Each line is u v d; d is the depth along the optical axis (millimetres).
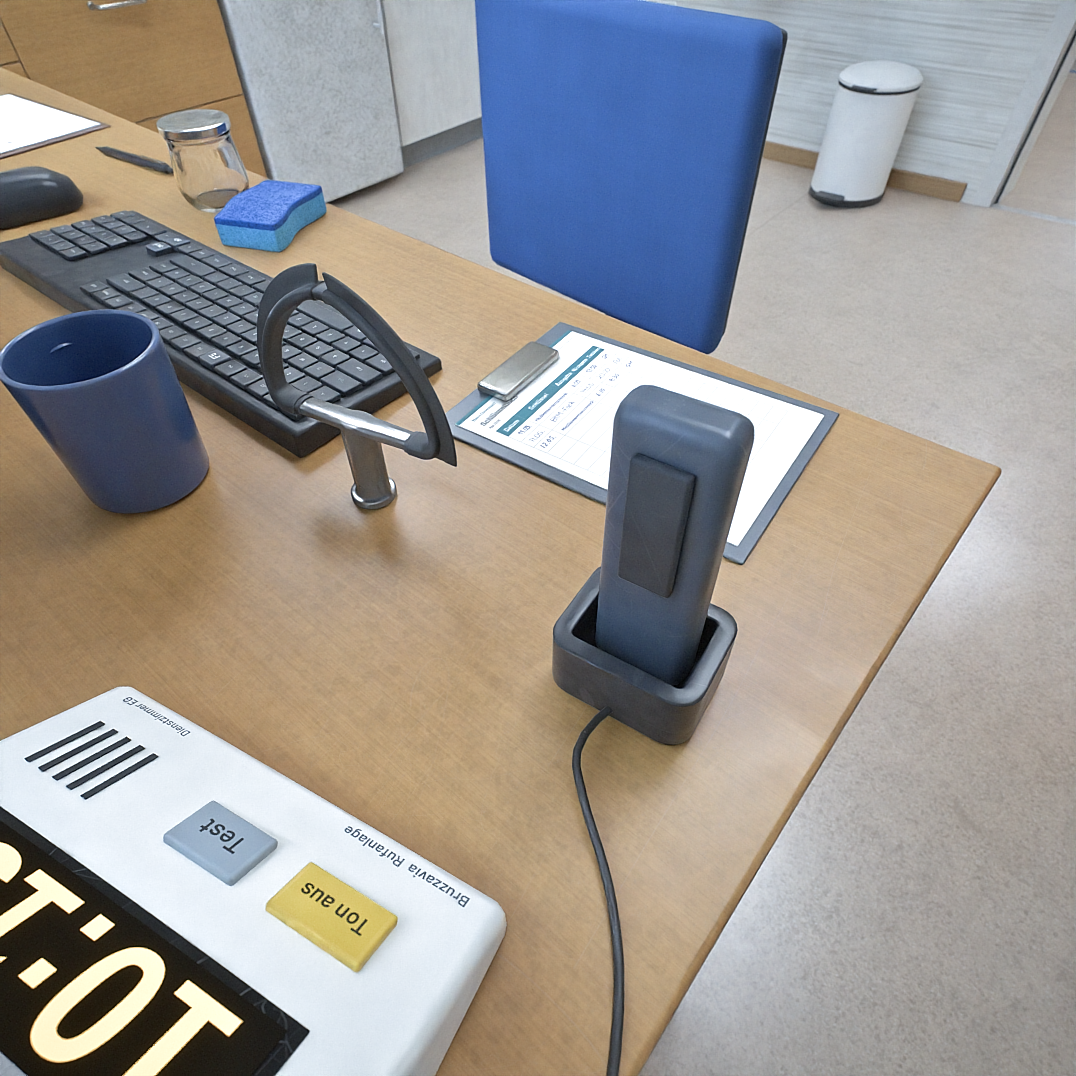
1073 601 1308
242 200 709
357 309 345
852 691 348
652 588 284
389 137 2595
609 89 776
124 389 385
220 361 516
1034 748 1115
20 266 634
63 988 208
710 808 310
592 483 450
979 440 1625
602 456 467
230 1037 205
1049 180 2609
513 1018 259
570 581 399
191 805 277
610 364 542
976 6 2217
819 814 1047
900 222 2414
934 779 1082
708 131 722
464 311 608
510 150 922
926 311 2017
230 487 459
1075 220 2381
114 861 249
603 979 267
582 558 411
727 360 1872
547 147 877
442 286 639
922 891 975
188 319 563
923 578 396
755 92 677
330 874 257
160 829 264
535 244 979
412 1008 223
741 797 313
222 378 508
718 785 317
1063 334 1917
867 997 894
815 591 391
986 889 977
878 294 2089
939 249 2272
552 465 462
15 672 365
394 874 266
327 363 523
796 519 430
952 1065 849
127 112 1949
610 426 489
